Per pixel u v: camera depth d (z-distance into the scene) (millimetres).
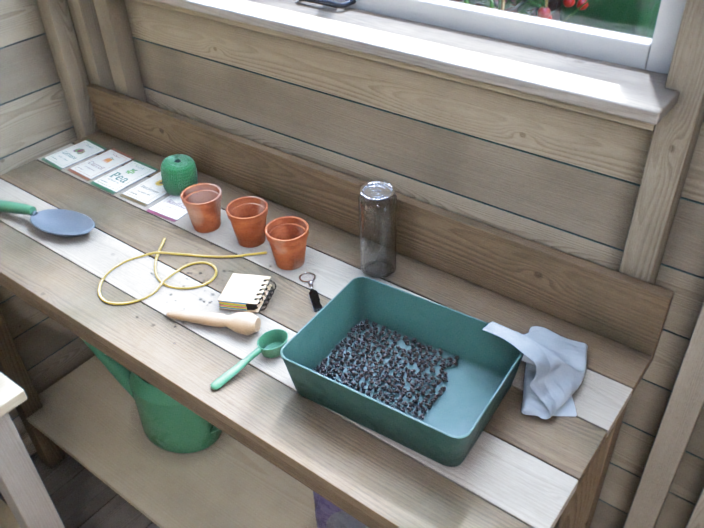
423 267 1305
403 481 939
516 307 1209
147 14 1554
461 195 1271
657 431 1268
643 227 1026
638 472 1348
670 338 1152
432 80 1180
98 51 1690
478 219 1272
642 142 1013
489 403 931
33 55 1665
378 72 1242
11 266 1348
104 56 1708
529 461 958
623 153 1039
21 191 1570
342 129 1367
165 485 1680
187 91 1606
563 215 1157
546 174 1138
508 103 1114
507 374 971
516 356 1046
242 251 1363
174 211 1480
